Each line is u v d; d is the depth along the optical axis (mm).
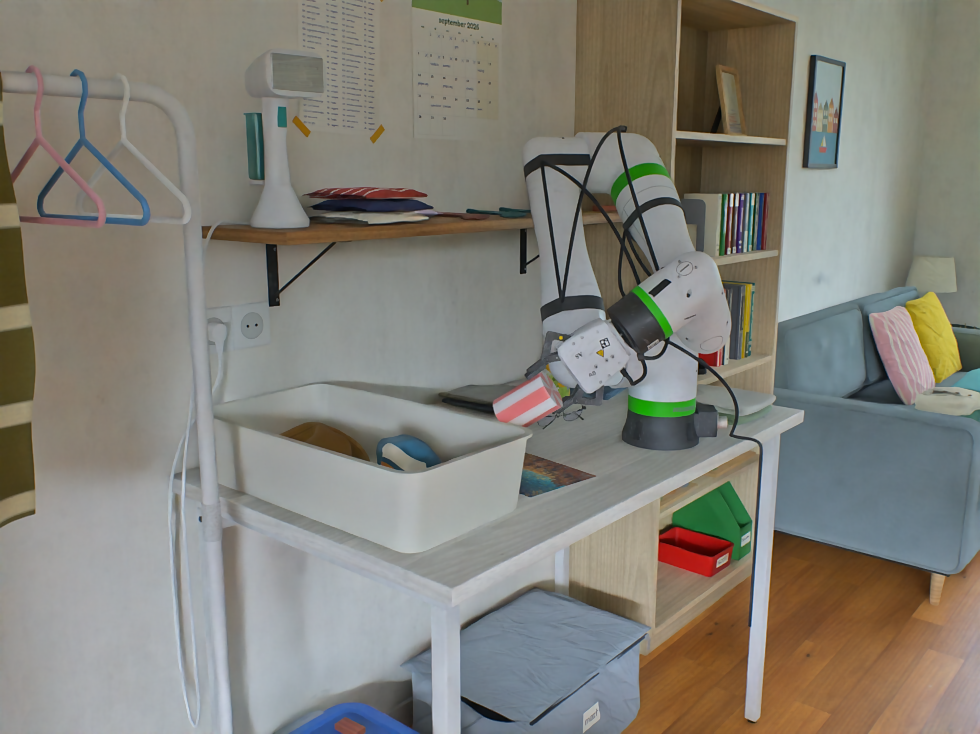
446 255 2100
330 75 1772
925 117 4830
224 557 1736
